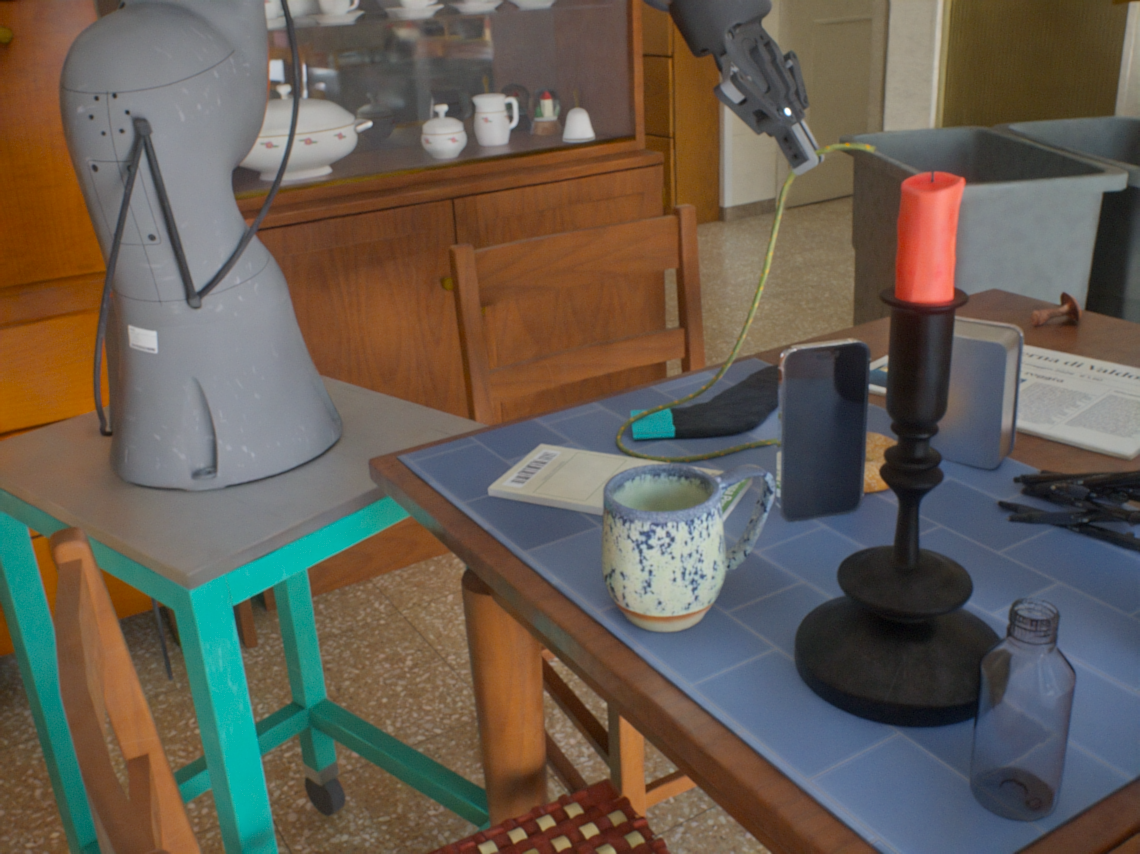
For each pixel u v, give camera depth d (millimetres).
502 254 1514
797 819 610
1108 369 1180
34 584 1298
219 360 1113
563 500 954
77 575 739
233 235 1086
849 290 4194
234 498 1103
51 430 1293
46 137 1757
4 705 2058
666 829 1685
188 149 1022
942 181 616
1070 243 1649
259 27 1101
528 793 1146
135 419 1136
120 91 992
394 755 1551
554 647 958
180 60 1010
